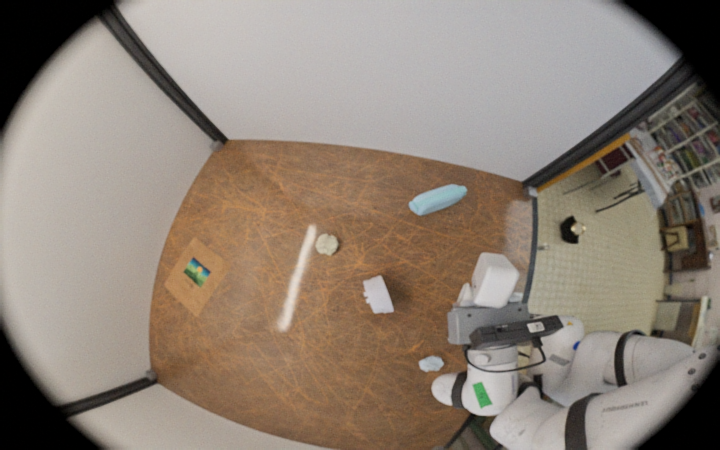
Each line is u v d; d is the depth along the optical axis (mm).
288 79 377
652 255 1260
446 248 577
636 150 782
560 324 183
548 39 133
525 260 562
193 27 154
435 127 495
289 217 605
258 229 595
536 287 1249
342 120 537
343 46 267
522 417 108
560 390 155
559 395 148
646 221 1390
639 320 1048
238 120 569
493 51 211
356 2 150
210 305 527
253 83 388
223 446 228
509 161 551
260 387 450
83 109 139
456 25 174
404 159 659
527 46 170
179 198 610
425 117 463
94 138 216
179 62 258
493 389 180
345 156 663
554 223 1386
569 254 1311
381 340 506
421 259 569
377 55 285
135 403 220
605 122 247
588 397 60
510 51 197
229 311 524
